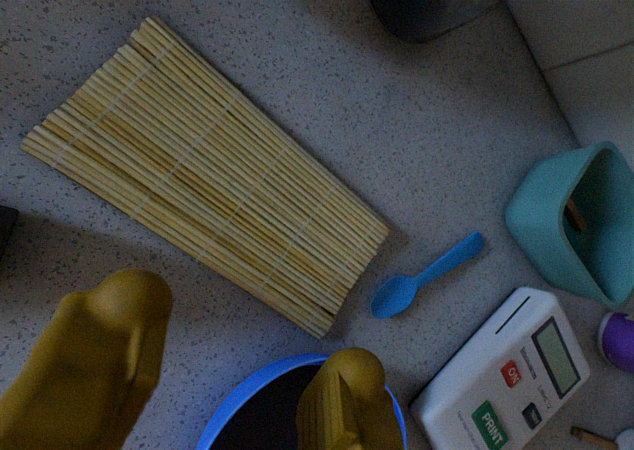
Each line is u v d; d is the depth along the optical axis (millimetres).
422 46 385
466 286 425
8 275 245
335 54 342
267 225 311
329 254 337
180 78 277
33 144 238
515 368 390
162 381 286
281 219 316
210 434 275
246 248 303
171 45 271
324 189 331
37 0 248
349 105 350
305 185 324
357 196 347
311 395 171
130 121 263
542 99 471
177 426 292
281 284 315
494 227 441
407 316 389
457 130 411
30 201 248
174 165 278
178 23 283
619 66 411
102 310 128
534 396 410
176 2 282
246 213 304
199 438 300
